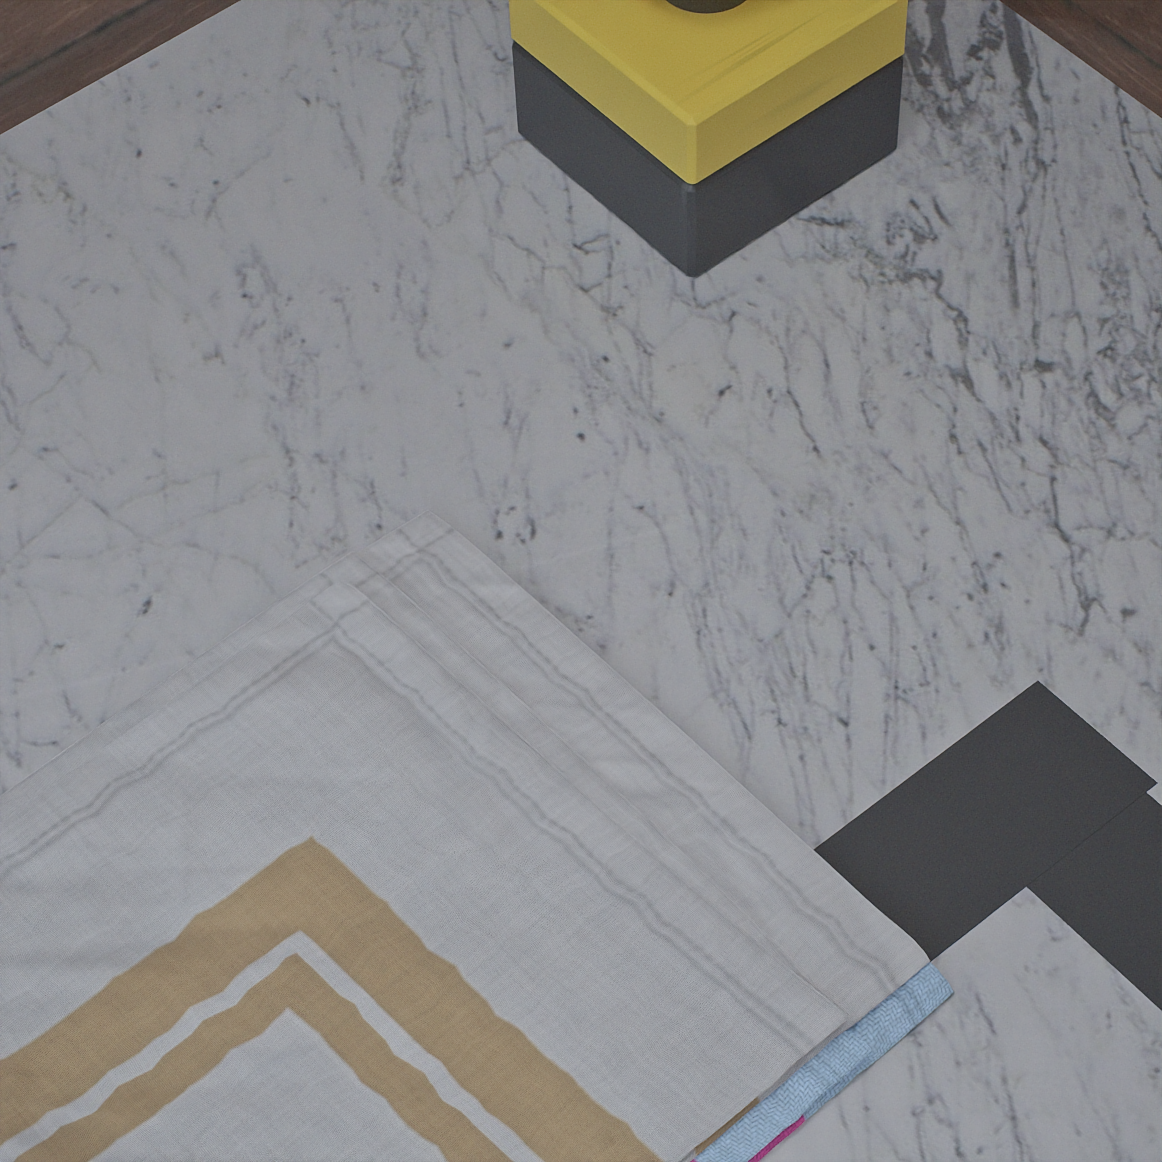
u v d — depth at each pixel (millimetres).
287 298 715
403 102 753
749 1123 576
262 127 750
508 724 629
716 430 685
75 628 660
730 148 686
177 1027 590
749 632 651
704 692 642
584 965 594
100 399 699
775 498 673
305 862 611
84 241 729
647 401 691
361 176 738
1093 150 732
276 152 744
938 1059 588
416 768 624
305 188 736
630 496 675
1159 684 638
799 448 681
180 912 606
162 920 605
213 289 718
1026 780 625
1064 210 721
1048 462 675
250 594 663
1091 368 691
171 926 604
